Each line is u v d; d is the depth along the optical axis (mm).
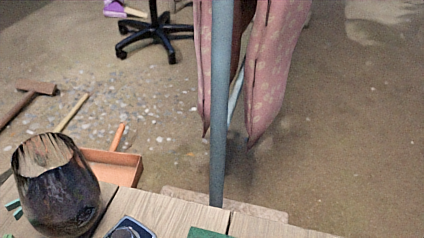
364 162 1255
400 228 1053
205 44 720
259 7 608
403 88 1598
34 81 1517
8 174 1184
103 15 2158
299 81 1635
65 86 1594
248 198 1133
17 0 2333
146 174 1207
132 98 1530
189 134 1359
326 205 1116
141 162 1188
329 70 1706
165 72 1687
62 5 2270
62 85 1600
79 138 1339
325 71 1700
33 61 1754
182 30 1848
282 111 1469
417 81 1641
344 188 1167
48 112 1455
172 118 1431
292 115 1449
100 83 1614
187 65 1736
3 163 1241
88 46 1869
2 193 469
